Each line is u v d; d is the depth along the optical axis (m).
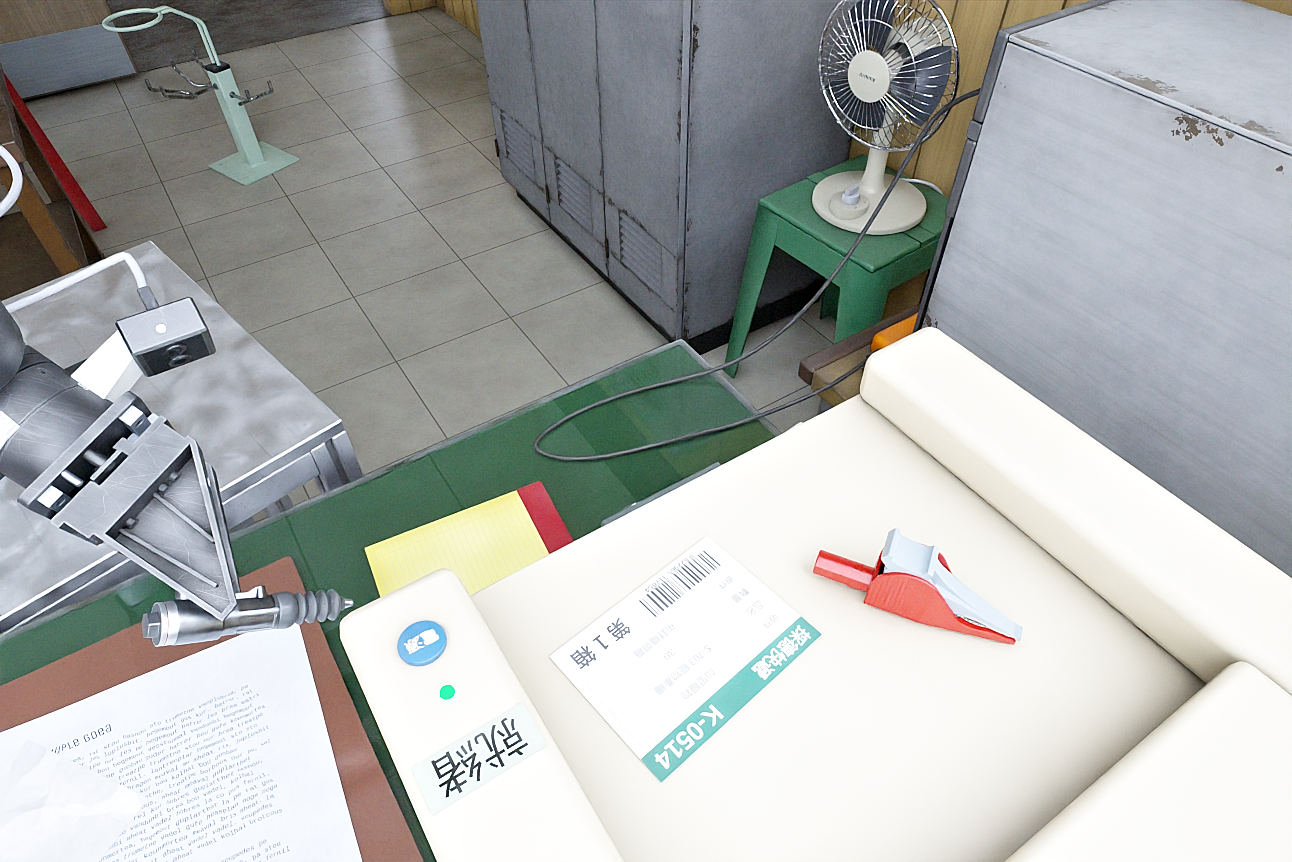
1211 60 0.470
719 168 1.591
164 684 0.575
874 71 1.296
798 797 0.325
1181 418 0.506
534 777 0.298
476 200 2.423
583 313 2.046
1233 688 0.318
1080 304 0.533
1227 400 0.477
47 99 2.933
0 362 0.397
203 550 0.445
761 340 1.966
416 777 0.298
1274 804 0.288
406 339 1.985
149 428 0.437
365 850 0.499
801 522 0.419
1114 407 0.543
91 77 2.971
